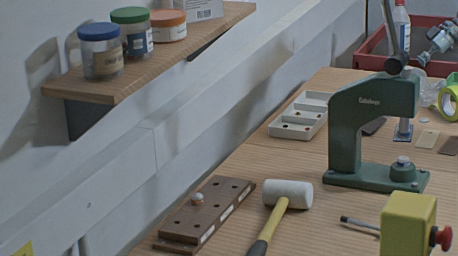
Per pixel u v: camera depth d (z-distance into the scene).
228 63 2.147
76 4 1.571
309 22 2.577
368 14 3.261
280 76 2.548
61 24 1.537
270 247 1.701
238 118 2.304
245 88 2.200
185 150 2.043
